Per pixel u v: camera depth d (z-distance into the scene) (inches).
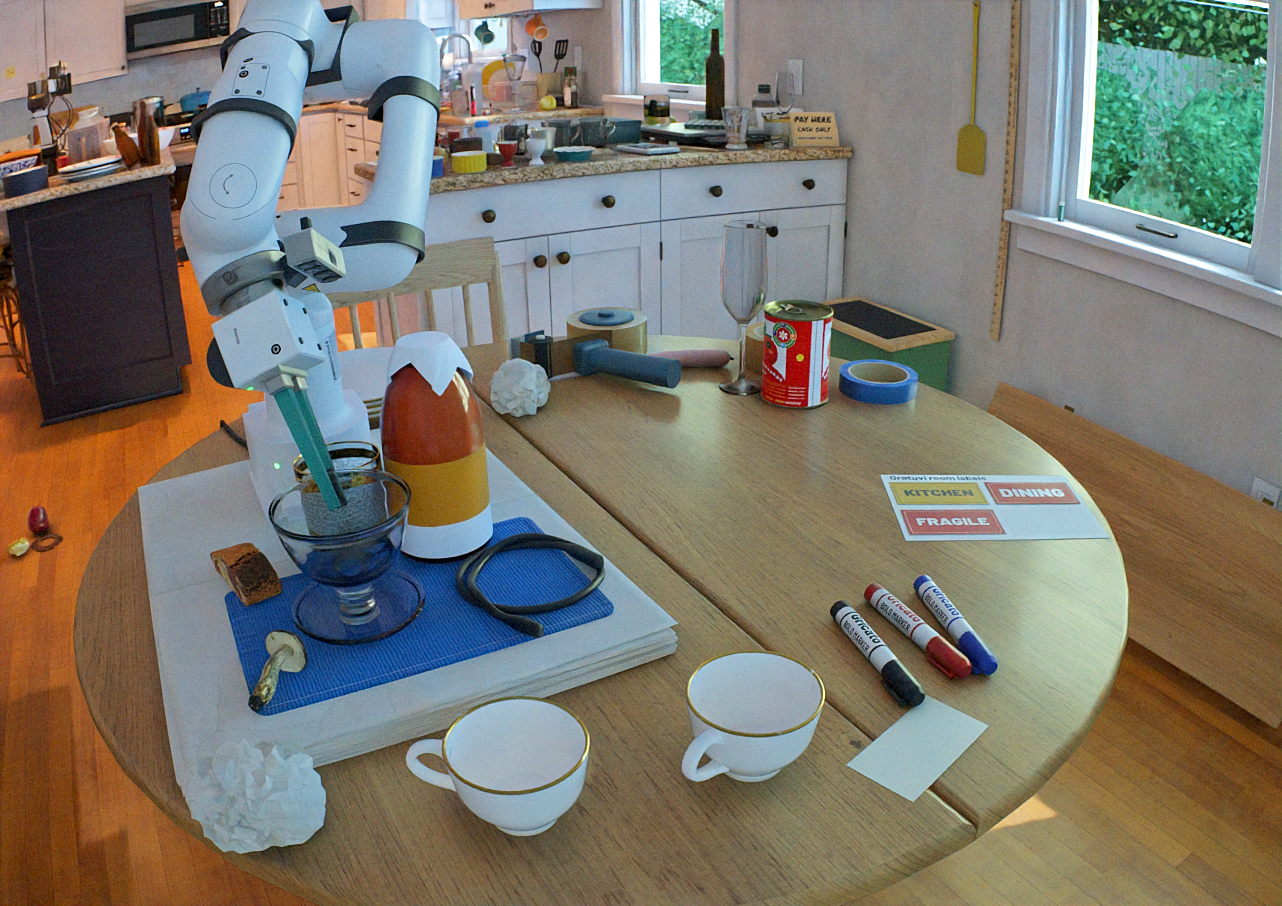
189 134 213.97
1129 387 80.07
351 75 31.83
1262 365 66.63
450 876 20.06
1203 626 68.32
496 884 19.91
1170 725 65.03
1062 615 29.34
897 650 28.08
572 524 35.53
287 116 26.01
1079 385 85.43
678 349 53.95
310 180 237.84
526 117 149.27
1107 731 65.31
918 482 38.36
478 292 90.56
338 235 30.79
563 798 20.40
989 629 28.86
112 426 122.36
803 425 43.94
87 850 52.64
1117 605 29.67
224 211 24.75
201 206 24.66
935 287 99.93
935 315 100.98
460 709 24.91
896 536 34.46
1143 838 54.69
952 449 41.44
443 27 209.91
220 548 31.88
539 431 43.46
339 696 24.68
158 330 129.24
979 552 33.25
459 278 61.18
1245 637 64.94
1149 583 73.42
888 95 98.26
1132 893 50.41
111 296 123.25
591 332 50.57
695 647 28.50
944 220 96.18
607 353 48.72
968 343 97.56
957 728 24.60
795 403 45.62
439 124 160.22
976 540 34.04
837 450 41.40
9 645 73.34
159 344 130.09
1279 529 64.54
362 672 25.56
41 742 62.02
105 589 30.55
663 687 26.74
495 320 63.06
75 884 49.59
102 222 118.45
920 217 99.22
